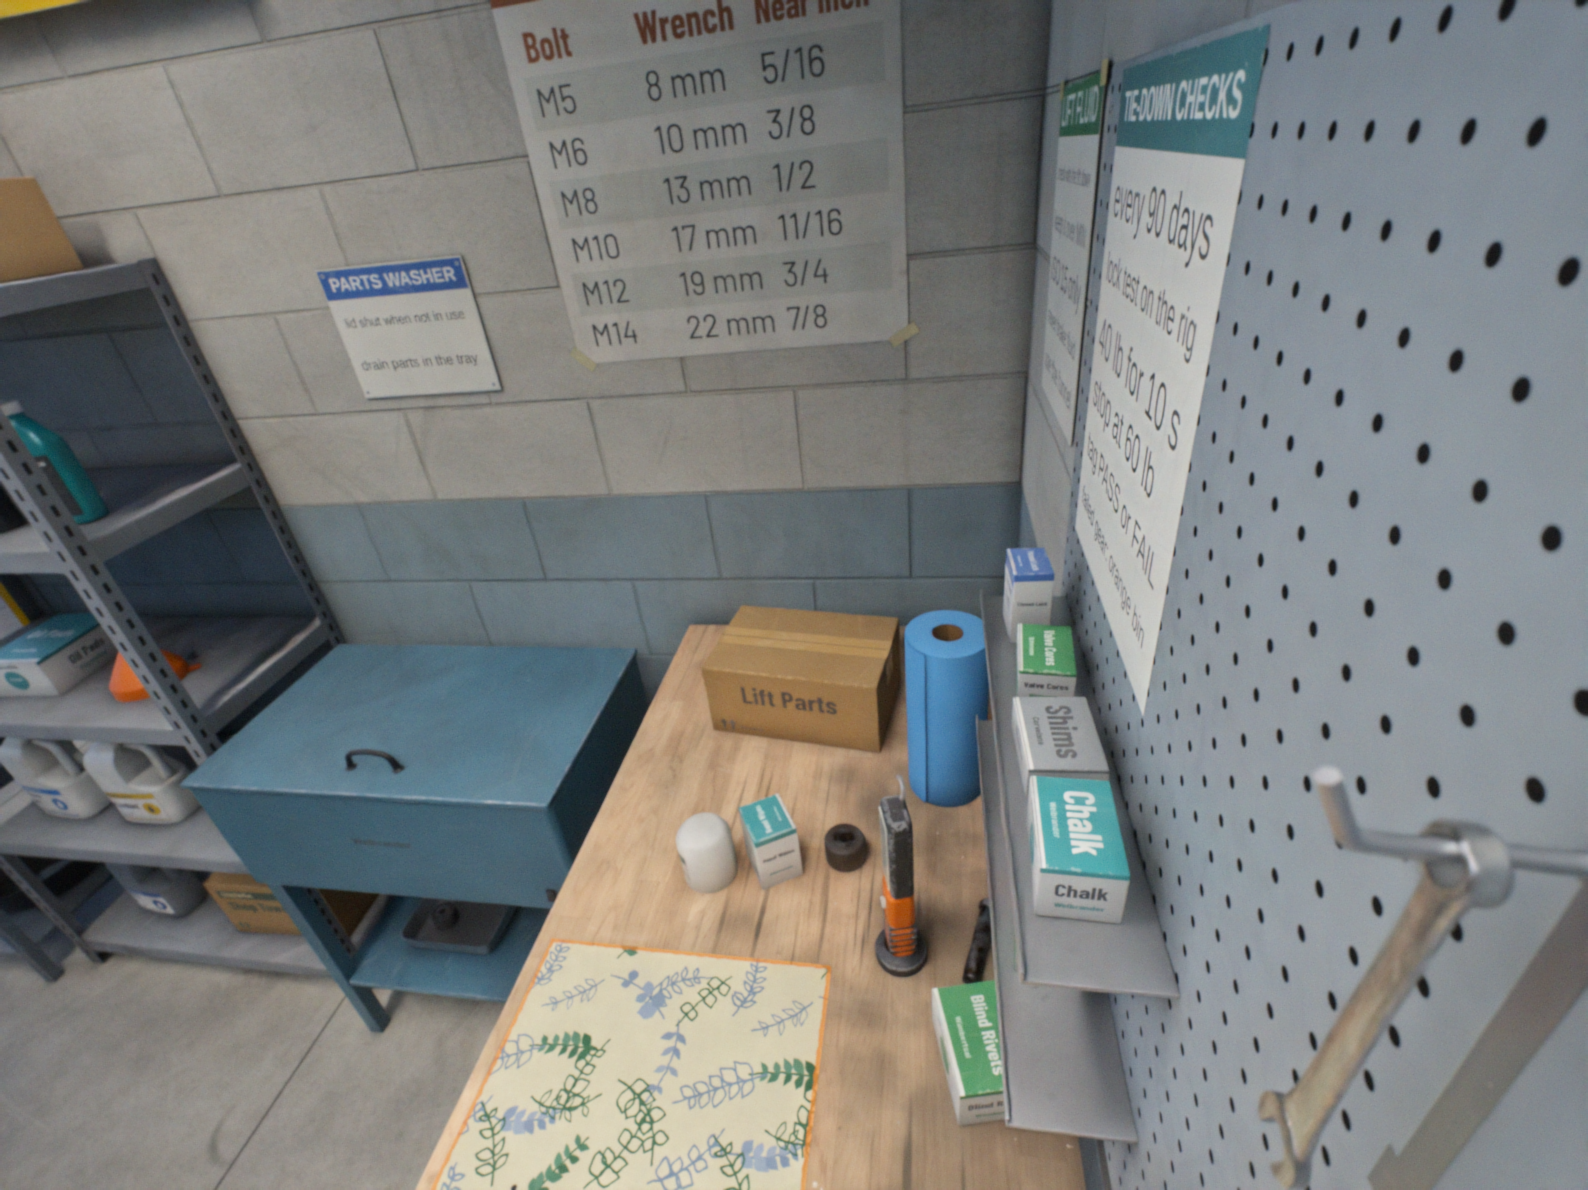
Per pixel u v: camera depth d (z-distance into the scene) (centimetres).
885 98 108.9
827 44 106.7
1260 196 30.8
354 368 145.9
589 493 152.4
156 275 141.3
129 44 122.3
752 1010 88.4
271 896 191.4
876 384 131.0
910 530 144.7
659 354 134.6
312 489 163.7
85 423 164.6
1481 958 18.5
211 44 120.3
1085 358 66.0
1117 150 54.1
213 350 149.6
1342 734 24.7
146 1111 174.3
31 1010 200.4
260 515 170.0
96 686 165.7
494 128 119.8
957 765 107.2
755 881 104.0
